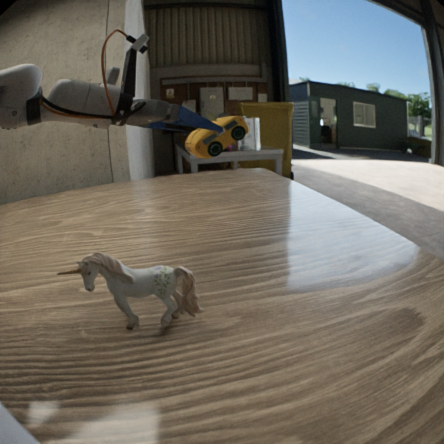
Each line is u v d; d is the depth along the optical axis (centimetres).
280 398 22.2
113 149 126.2
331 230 57.8
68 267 46.7
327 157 760.8
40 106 33.5
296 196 83.0
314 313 33.5
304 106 987.1
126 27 110.2
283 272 43.3
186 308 31.6
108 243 56.4
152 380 24.6
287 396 22.3
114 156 127.6
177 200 84.0
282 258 47.5
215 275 43.4
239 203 78.1
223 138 51.3
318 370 24.8
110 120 39.0
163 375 25.3
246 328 31.9
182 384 24.3
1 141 106.9
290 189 91.1
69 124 115.7
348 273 41.5
